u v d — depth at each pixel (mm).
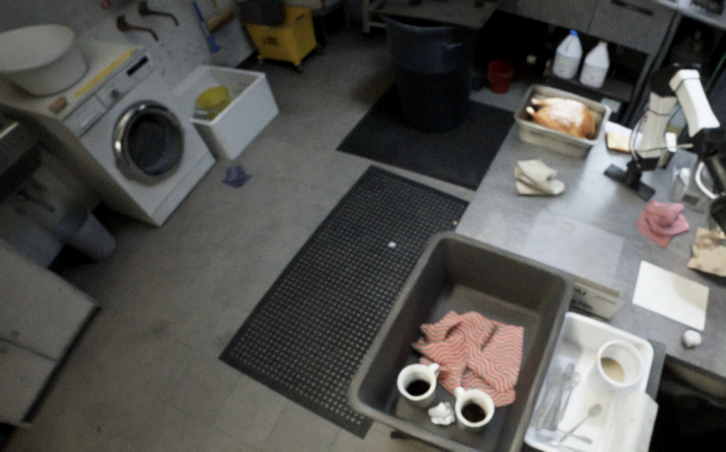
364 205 2197
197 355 1829
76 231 1895
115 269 1982
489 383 989
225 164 2294
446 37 1805
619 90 2253
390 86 2625
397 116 2495
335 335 1898
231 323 1900
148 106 1643
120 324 1862
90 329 1841
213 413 1733
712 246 1191
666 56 2146
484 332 1031
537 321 1077
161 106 1714
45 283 1498
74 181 1830
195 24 2080
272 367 1831
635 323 1106
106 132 1529
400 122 2474
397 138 2413
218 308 1926
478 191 1248
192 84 2184
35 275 1439
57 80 1321
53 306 1575
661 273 1175
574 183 1288
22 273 1379
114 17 1637
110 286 1941
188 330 1873
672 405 1208
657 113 1032
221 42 2334
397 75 2107
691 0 1636
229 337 1872
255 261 2038
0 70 1207
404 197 2232
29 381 1553
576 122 1255
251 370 1809
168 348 1832
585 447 963
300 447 1706
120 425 1675
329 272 2024
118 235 2067
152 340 1842
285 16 2520
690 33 2122
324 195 2223
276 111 2464
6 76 1251
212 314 1912
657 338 1093
